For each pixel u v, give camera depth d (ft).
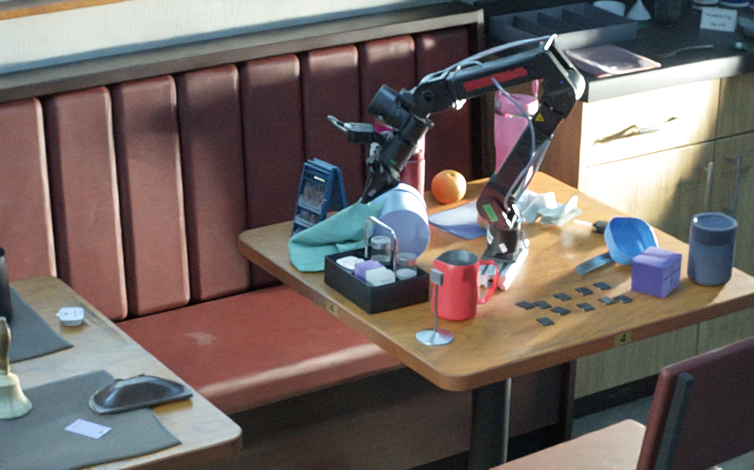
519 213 13.094
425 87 11.788
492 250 12.079
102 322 11.356
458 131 15.019
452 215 13.025
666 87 14.579
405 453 14.102
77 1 13.145
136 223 13.647
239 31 14.084
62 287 11.814
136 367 10.811
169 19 13.727
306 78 14.177
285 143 14.181
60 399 10.406
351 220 12.142
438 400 14.109
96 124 13.304
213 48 13.720
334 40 14.151
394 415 13.920
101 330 11.253
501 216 11.926
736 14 15.527
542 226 12.906
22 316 11.380
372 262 11.696
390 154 11.972
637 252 12.384
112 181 13.476
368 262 11.736
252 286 14.700
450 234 12.742
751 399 10.831
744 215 15.645
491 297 11.809
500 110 13.345
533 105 13.342
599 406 15.767
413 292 11.641
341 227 12.137
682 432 10.560
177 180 13.759
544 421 14.793
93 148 13.332
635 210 14.925
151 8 13.616
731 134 15.249
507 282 11.928
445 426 14.234
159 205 13.718
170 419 10.241
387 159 11.981
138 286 13.770
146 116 13.505
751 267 15.903
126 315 14.154
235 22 14.040
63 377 10.671
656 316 11.591
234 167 13.988
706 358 10.379
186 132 13.723
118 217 13.576
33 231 13.217
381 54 14.470
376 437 13.894
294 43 13.966
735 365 10.551
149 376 10.454
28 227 13.190
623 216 13.106
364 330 11.468
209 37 13.960
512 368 10.994
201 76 13.685
